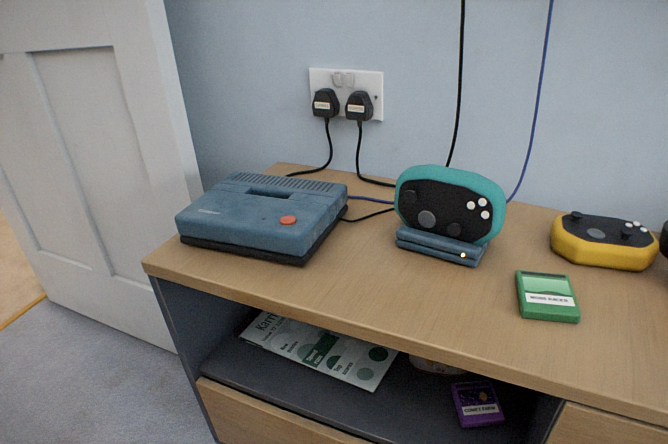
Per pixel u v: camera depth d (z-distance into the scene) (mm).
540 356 455
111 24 657
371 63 721
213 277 584
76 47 718
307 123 845
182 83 907
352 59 730
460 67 627
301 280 572
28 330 1353
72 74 781
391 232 657
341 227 673
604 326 486
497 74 647
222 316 824
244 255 622
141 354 1259
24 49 775
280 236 566
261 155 939
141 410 1101
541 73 579
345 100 774
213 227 598
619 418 421
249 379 765
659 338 467
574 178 691
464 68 663
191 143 791
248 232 581
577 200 710
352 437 692
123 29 654
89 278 1217
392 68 712
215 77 864
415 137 771
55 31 715
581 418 441
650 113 581
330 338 823
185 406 1111
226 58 827
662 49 528
